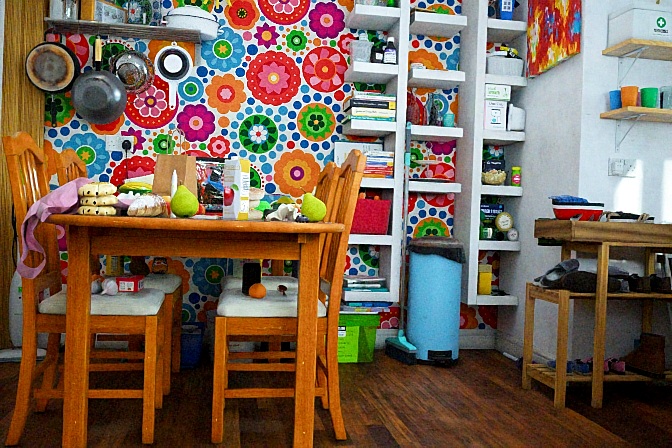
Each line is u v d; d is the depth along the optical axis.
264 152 3.601
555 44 3.179
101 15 3.244
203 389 2.729
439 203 3.775
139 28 3.272
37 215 1.680
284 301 2.167
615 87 3.025
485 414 2.521
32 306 2.001
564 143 3.143
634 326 3.062
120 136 3.465
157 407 2.428
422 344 3.348
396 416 2.456
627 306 3.054
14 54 3.332
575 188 3.029
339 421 2.164
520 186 3.604
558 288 2.832
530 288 2.900
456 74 3.510
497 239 3.594
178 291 2.892
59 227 3.428
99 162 3.456
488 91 3.512
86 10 3.209
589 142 3.007
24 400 2.001
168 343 2.606
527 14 3.588
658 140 3.066
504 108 3.541
